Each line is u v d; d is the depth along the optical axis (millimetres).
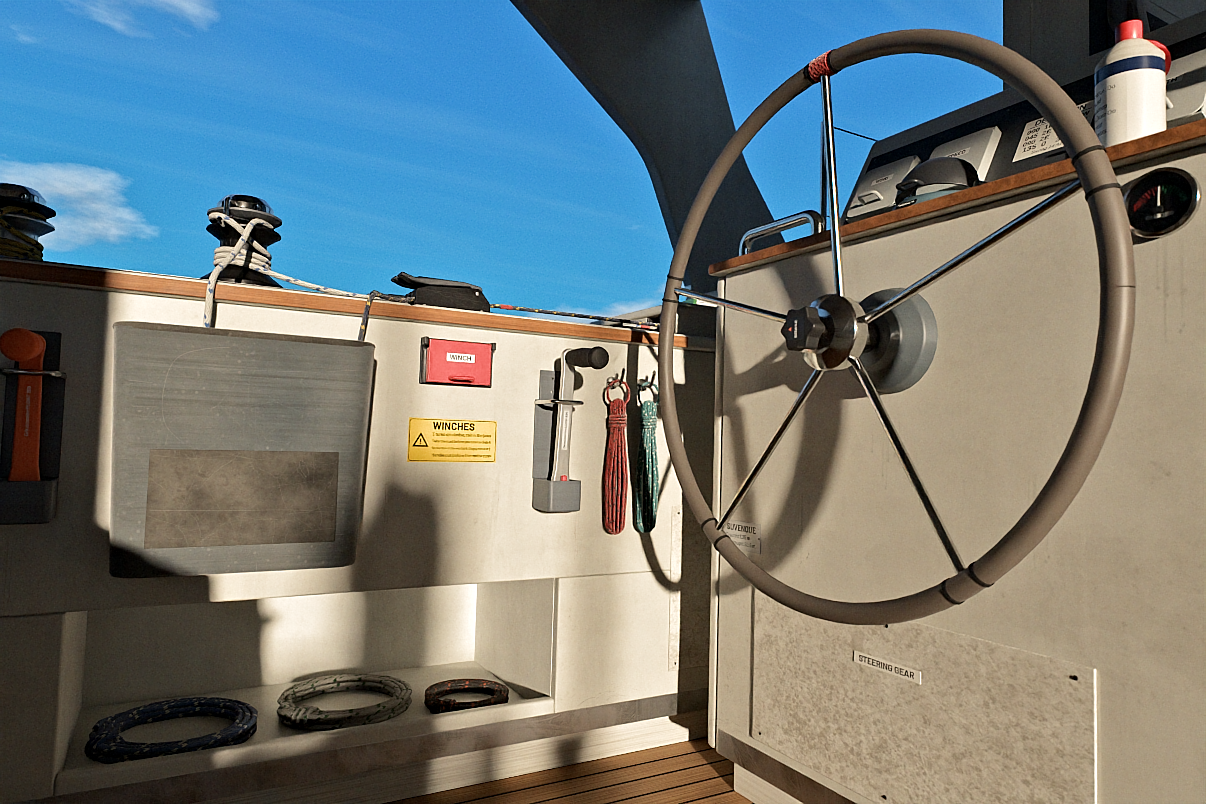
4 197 1258
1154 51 844
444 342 1305
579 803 1322
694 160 2371
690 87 2373
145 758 1170
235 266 1292
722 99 2434
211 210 1290
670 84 2336
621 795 1356
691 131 2369
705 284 2376
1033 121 1273
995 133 1310
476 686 1545
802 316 978
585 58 2191
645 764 1489
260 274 1307
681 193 2342
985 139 1311
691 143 2368
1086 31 1361
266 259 1325
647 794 1363
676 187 2334
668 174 2321
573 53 2172
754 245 2479
